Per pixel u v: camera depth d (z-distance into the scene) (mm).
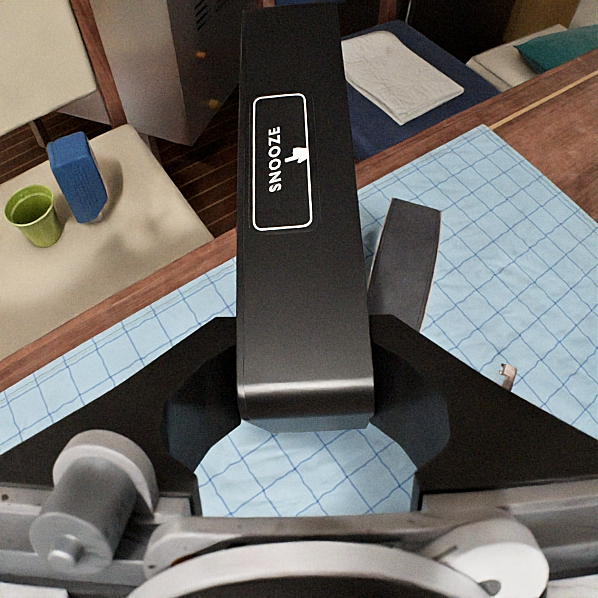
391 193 555
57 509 59
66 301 784
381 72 1117
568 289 498
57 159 721
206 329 141
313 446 407
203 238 859
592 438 86
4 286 794
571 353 459
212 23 1137
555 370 449
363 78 1094
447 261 510
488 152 600
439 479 79
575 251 525
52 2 772
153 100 1175
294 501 384
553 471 79
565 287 499
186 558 56
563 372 449
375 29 1237
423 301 407
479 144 607
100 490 64
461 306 482
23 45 789
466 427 93
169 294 477
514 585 53
